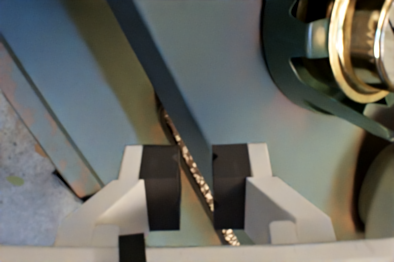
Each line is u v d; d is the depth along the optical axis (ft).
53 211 3.842
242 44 0.801
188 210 2.378
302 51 0.747
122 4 0.708
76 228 0.370
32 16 1.704
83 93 1.903
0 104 3.372
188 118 0.806
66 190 3.859
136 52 0.790
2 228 3.626
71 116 1.900
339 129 1.010
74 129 1.922
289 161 0.946
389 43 0.734
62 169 3.272
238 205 0.439
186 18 0.727
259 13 0.804
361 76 0.777
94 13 1.836
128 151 0.456
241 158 0.443
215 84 0.792
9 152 3.505
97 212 0.385
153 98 2.092
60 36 1.786
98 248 0.323
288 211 0.380
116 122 2.022
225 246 0.323
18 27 1.686
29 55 1.738
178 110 0.817
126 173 0.429
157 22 0.701
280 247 0.319
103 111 1.974
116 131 2.034
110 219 0.393
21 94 2.971
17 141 3.519
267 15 0.789
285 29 0.763
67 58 1.826
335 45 0.758
